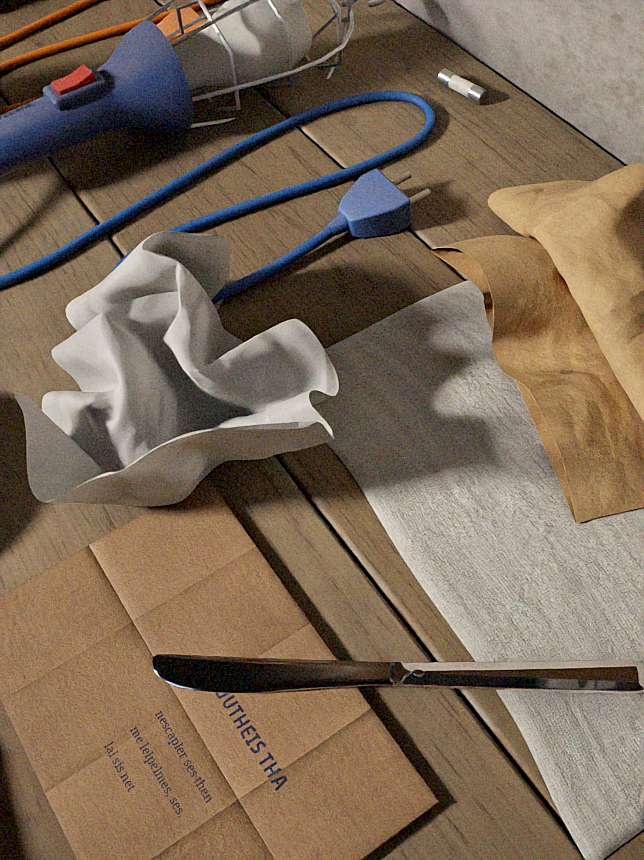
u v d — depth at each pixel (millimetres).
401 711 352
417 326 469
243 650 365
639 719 344
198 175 543
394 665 353
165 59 518
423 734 347
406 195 531
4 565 394
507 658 363
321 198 532
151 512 404
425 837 324
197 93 599
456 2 609
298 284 490
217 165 549
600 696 352
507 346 452
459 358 456
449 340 463
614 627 368
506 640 368
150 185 544
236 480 418
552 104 579
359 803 328
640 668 345
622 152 546
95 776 336
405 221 508
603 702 351
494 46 599
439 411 437
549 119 573
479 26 602
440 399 441
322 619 376
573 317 450
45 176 553
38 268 498
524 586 382
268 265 490
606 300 423
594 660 350
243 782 334
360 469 419
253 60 553
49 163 561
